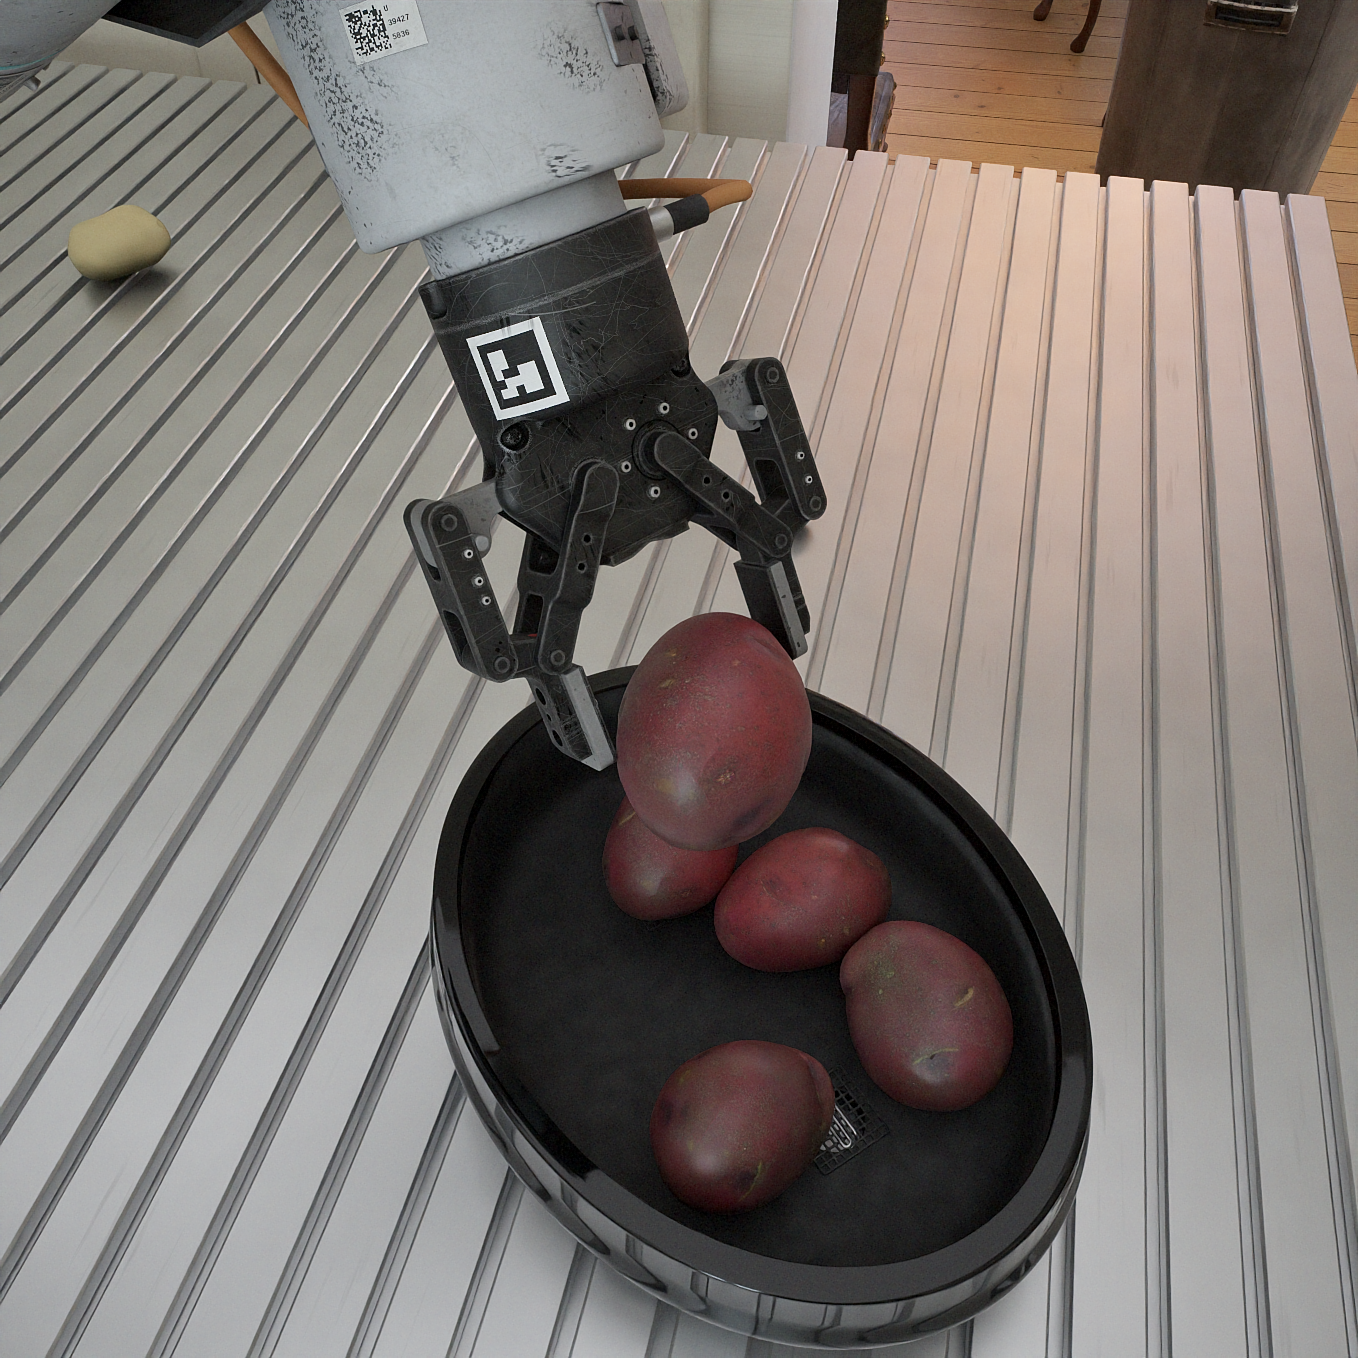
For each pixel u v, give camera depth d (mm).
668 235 413
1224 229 1177
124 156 1282
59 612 852
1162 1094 624
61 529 904
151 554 885
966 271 1131
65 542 893
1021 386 1015
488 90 334
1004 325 1074
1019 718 784
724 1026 627
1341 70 2430
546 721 429
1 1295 574
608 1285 564
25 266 1139
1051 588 860
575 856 694
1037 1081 575
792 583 456
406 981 663
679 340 392
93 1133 623
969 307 1092
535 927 664
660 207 411
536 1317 555
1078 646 840
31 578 881
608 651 822
